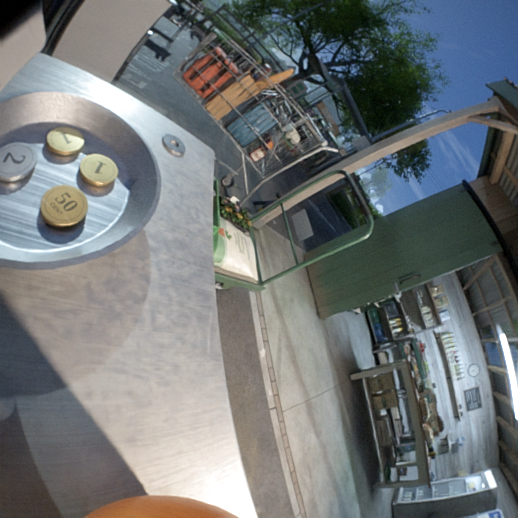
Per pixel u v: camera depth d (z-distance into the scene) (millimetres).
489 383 3239
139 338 82
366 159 1372
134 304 84
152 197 91
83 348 59
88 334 62
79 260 54
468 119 931
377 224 2225
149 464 62
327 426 1809
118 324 75
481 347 3490
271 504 960
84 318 62
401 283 1991
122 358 72
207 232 143
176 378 91
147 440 66
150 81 1147
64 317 55
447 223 1785
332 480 1541
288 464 1233
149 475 59
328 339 2503
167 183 121
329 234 4624
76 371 53
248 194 1313
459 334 3822
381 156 1349
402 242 2043
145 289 92
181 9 2041
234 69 690
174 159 132
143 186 92
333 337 2660
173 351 95
